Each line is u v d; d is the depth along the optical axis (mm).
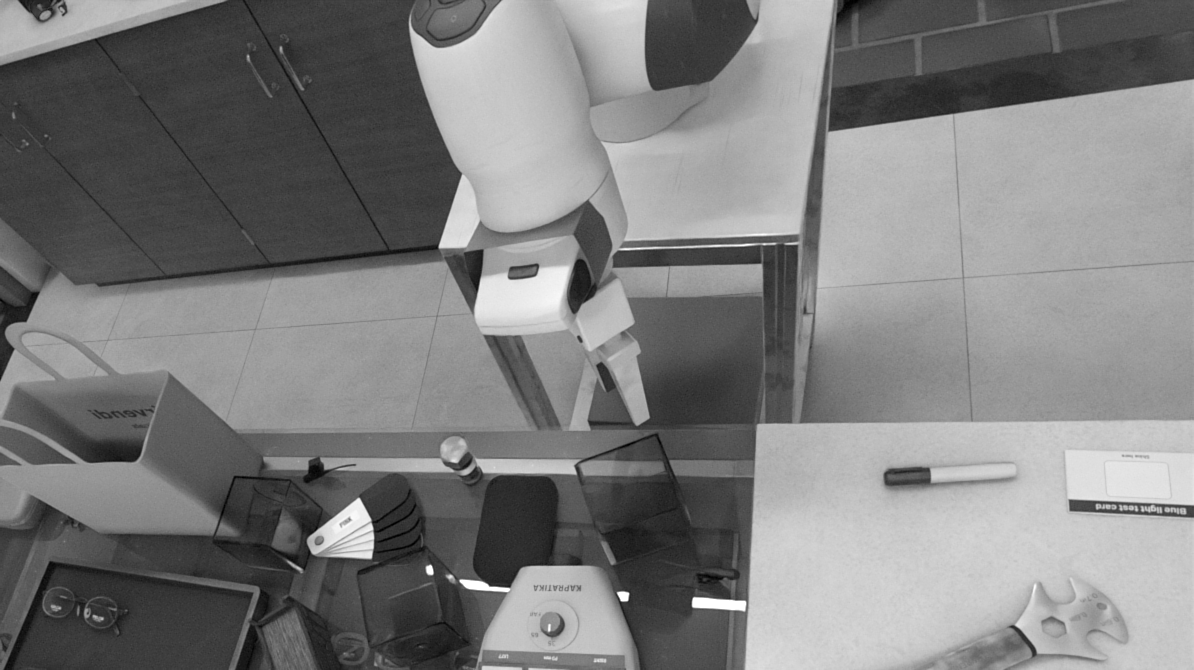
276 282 2492
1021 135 1778
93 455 1036
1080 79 1781
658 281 1972
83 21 1781
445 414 2044
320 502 1124
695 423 1508
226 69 1793
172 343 2557
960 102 1868
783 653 685
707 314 1594
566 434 862
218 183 2136
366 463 945
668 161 1011
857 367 1698
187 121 1957
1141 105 1706
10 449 922
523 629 714
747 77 1020
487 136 454
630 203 1006
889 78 1968
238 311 2502
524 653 703
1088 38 1816
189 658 902
